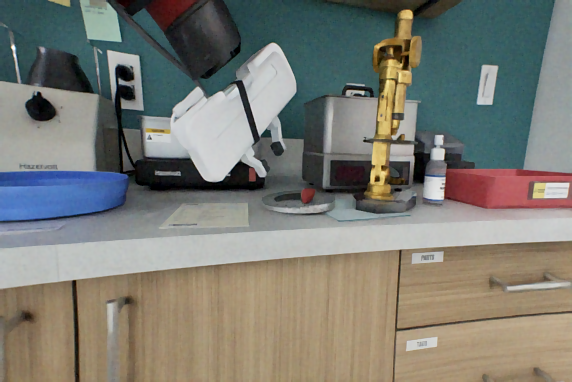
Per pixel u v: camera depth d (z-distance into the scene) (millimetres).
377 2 935
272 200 495
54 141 548
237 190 642
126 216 402
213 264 343
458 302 503
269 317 406
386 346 472
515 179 547
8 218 363
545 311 561
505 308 534
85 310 340
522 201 557
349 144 640
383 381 479
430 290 483
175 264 331
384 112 477
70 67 628
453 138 910
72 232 333
